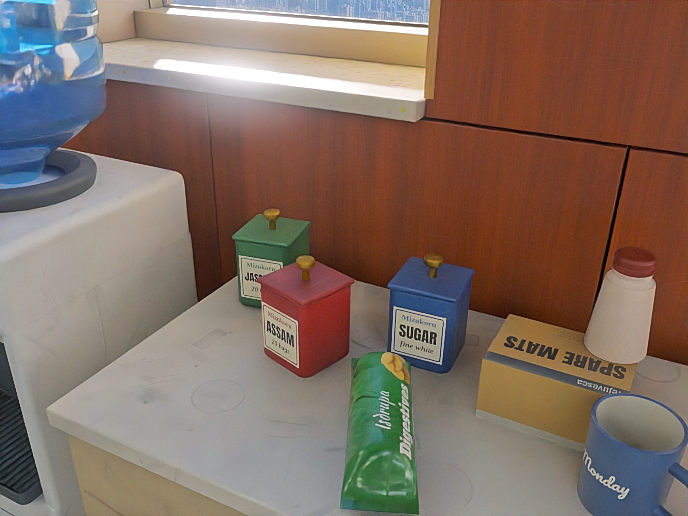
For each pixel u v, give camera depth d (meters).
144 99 1.055
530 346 0.683
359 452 0.561
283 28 1.107
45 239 0.771
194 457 0.637
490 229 0.864
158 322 0.986
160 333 0.831
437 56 0.807
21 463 0.917
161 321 0.992
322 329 0.736
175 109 1.033
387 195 0.916
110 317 0.893
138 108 1.069
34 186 0.829
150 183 0.921
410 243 0.930
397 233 0.933
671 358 0.820
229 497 0.605
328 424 0.683
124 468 0.690
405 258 0.943
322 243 1.002
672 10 0.674
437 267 0.742
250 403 0.711
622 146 0.755
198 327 0.845
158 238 0.945
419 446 0.655
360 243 0.969
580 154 0.773
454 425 0.684
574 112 0.758
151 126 1.071
